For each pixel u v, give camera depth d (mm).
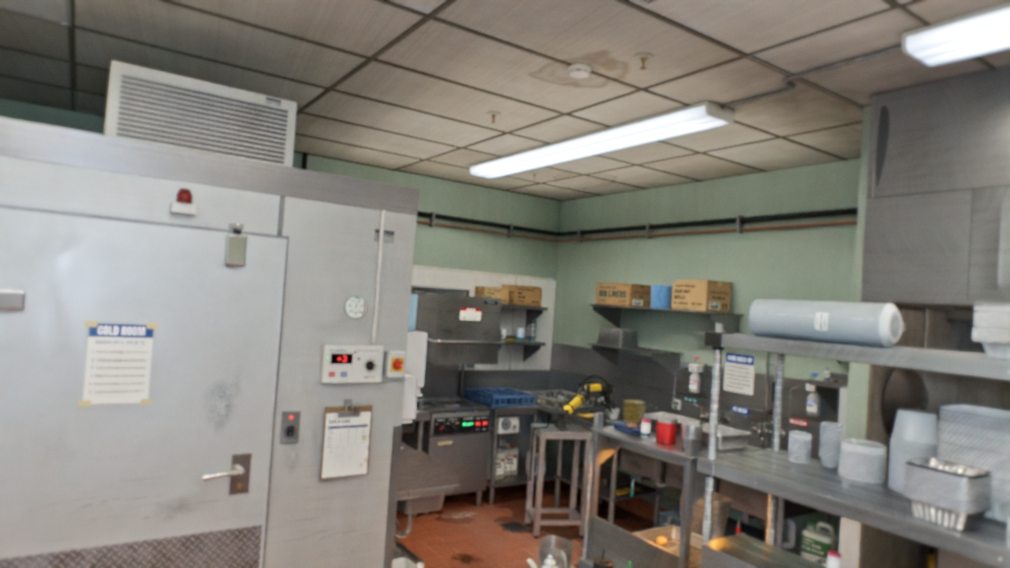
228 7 2596
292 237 2757
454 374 6116
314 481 2827
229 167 2607
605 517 5542
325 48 2972
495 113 3794
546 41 2721
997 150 2643
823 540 3829
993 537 1379
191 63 3302
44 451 2251
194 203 2539
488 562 4424
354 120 4199
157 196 2466
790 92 3126
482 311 5521
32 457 2232
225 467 2588
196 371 2522
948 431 1593
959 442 1569
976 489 1398
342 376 2841
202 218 2556
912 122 2926
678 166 4878
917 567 3447
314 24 2707
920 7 2208
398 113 3969
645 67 2793
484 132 4279
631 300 5491
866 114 3243
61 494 2280
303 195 2777
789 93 3141
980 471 1461
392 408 3031
